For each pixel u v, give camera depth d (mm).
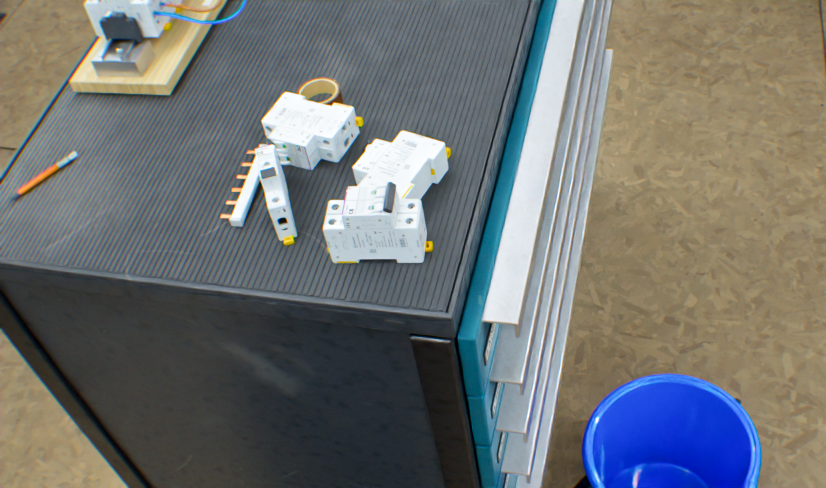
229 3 1169
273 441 1114
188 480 1278
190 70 1088
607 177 2164
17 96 2538
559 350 1431
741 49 2426
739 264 1978
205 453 1188
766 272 1960
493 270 918
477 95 1018
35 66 2622
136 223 935
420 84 1036
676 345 1862
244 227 921
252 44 1110
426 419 993
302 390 996
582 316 1923
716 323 1888
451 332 847
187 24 1111
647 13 2547
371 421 1021
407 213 848
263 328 912
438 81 1038
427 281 861
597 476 1411
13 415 1857
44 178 984
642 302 1935
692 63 2401
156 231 927
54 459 1785
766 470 1675
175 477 1280
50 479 1757
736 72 2369
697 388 1500
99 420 1180
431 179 934
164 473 1277
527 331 997
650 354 1854
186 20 1116
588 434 1454
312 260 887
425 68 1053
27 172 998
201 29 1107
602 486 1400
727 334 1869
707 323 1890
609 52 1868
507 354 981
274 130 954
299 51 1092
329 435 1069
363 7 1138
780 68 2370
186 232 921
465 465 1047
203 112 1036
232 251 902
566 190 1265
